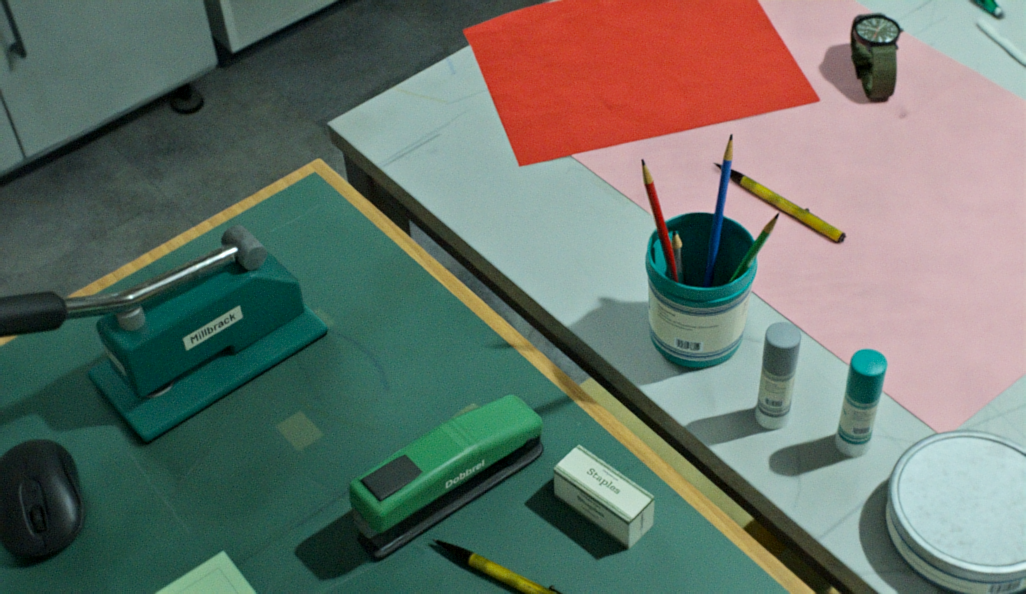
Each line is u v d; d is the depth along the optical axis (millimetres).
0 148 2507
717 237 1131
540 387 1172
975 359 1146
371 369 1191
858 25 1343
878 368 1025
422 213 1296
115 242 2572
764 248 1233
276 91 2823
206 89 2835
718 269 1166
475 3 2979
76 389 1191
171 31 2598
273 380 1188
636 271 1223
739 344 1159
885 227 1243
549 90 1377
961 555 994
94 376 1183
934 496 1026
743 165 1300
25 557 1088
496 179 1303
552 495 1104
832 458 1092
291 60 2883
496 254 1243
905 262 1216
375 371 1190
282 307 1195
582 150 1321
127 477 1131
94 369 1188
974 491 1027
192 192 2647
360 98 2800
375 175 1335
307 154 2702
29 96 2486
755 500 1087
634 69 1392
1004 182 1273
